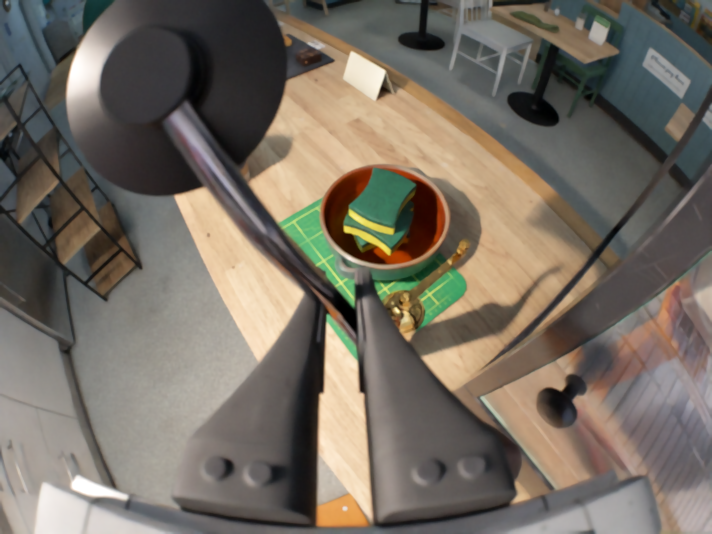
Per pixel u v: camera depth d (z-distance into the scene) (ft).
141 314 4.949
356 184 1.949
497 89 7.587
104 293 4.975
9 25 5.530
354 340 0.353
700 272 0.494
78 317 4.905
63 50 12.315
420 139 2.370
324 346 0.296
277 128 2.472
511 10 5.301
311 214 2.061
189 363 4.584
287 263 0.240
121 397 4.274
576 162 6.377
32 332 3.498
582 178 6.152
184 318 4.921
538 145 6.583
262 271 1.897
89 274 5.331
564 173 6.202
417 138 2.375
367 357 0.248
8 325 2.917
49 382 3.365
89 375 4.404
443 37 9.037
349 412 1.536
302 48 3.077
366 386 0.241
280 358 0.232
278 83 0.219
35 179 3.262
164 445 3.974
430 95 2.644
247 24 0.188
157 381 4.434
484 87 7.604
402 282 1.839
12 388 2.433
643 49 5.141
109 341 4.711
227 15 0.179
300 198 2.132
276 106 0.228
